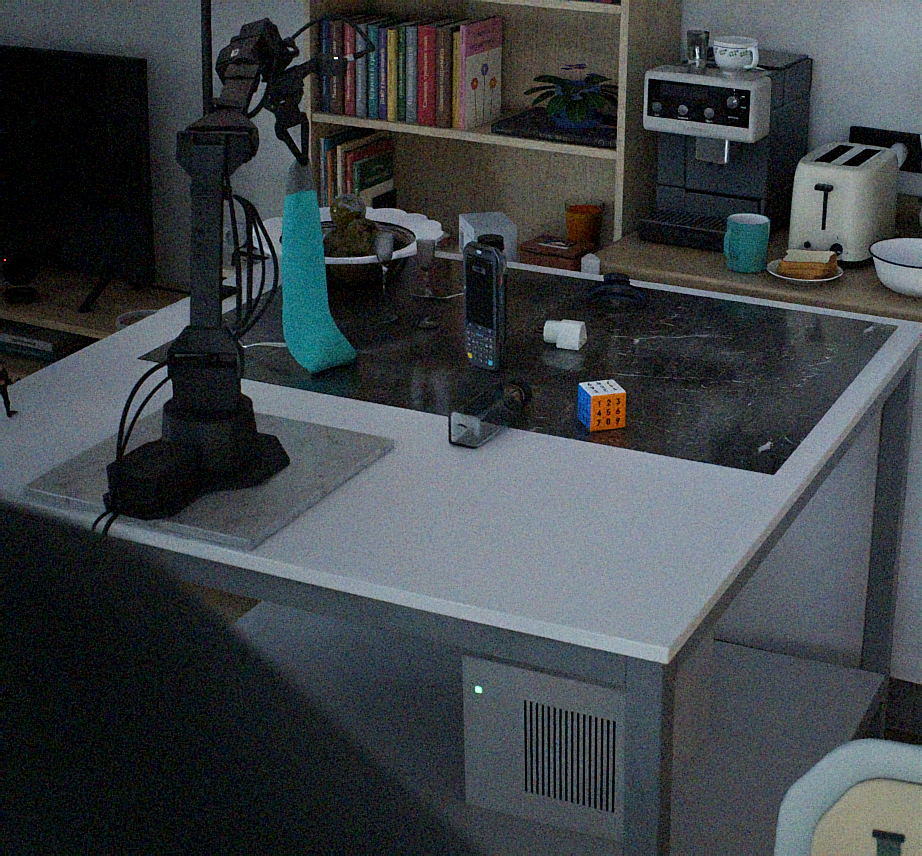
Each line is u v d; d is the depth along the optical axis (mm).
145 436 2447
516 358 2866
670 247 3535
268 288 3148
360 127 4072
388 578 2122
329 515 2277
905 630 3459
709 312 3140
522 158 4048
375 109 3874
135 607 335
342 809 347
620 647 2022
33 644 304
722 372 2856
